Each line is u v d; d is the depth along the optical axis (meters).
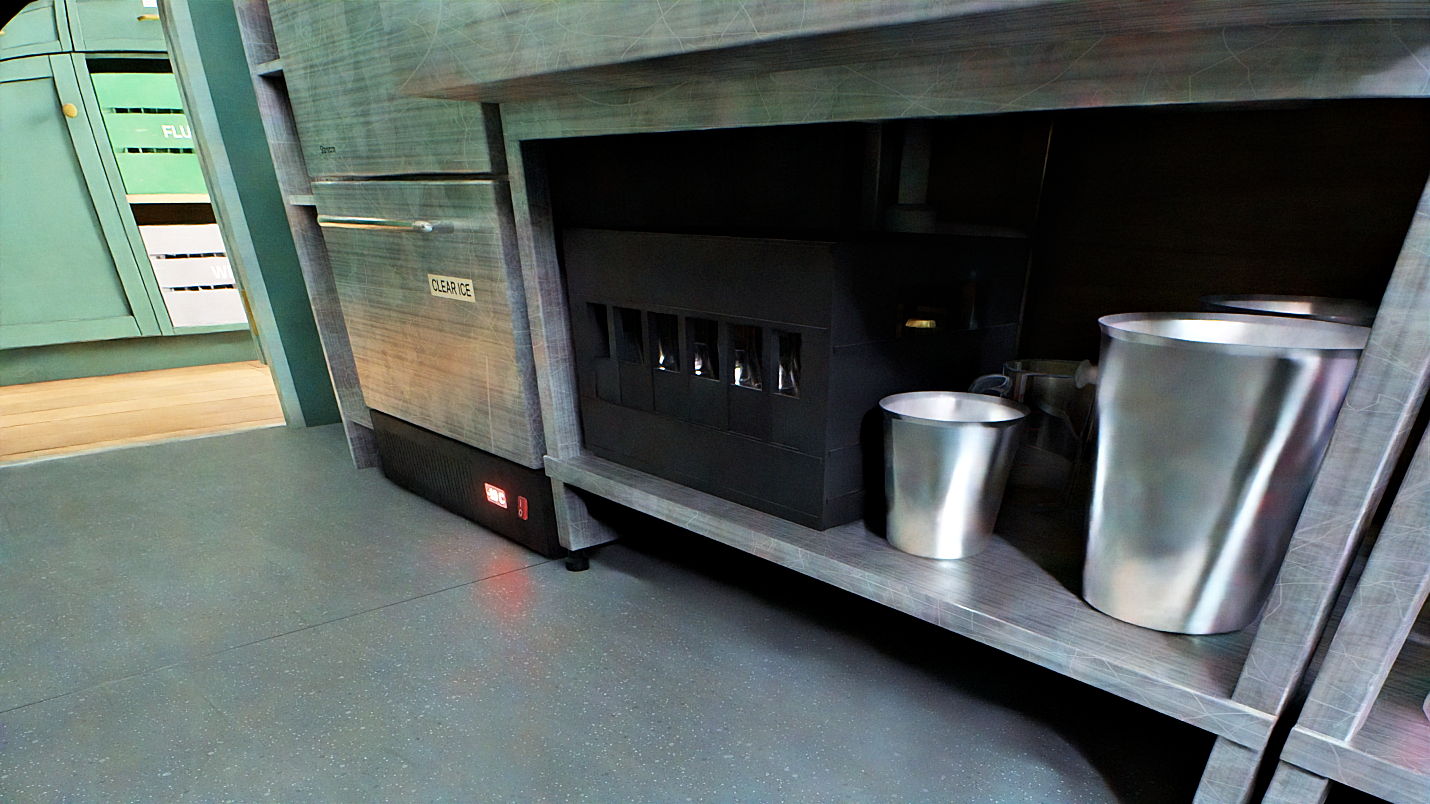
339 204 1.177
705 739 0.801
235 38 1.480
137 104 2.109
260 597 1.064
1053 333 1.245
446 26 0.688
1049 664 0.654
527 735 0.802
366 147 1.063
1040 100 0.492
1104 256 1.153
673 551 1.219
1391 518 0.464
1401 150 0.899
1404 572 0.469
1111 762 0.779
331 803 0.709
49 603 1.041
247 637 0.969
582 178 0.968
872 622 1.026
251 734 0.797
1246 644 0.642
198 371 2.383
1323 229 0.974
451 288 1.051
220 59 1.479
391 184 1.055
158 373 2.352
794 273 0.728
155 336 2.355
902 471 0.745
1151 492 0.600
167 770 0.745
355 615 1.022
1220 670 0.606
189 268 2.328
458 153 0.926
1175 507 0.595
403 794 0.721
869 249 0.715
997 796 0.732
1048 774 0.761
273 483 1.478
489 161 0.896
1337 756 0.528
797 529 0.845
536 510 1.130
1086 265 1.175
